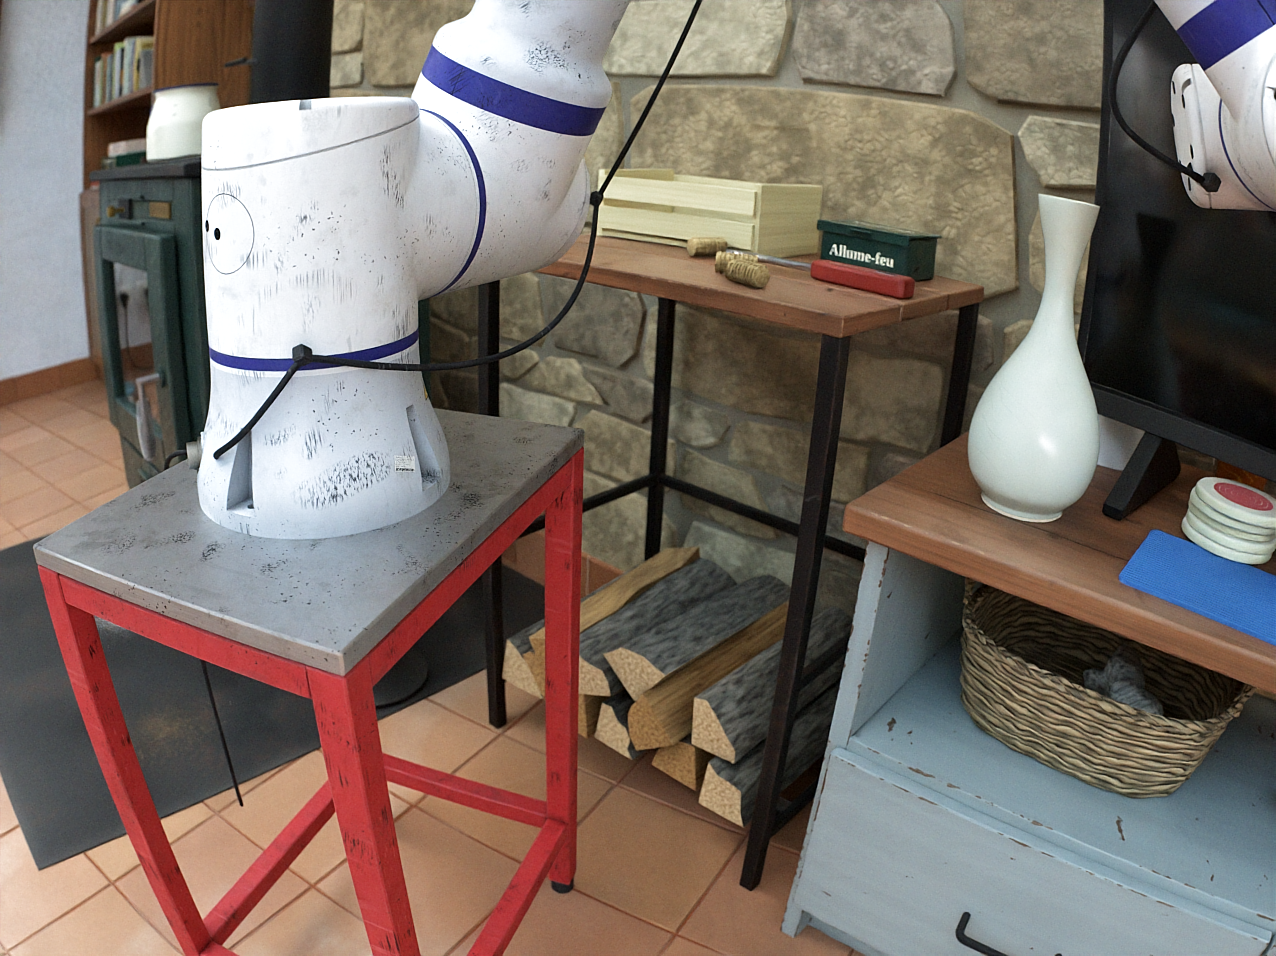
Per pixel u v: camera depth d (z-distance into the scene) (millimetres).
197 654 489
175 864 658
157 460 1316
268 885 808
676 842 1078
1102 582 591
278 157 484
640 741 1076
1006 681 746
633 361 1453
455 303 1714
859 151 1068
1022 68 877
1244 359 629
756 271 809
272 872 815
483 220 635
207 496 574
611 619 1175
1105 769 685
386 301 560
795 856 1053
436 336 1786
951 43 931
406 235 563
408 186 554
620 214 1102
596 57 643
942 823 722
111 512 577
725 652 1145
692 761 1037
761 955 898
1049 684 705
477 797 962
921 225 1039
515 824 1095
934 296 870
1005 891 687
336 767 480
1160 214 667
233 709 1254
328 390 550
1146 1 605
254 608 476
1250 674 492
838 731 805
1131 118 662
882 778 760
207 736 1184
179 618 481
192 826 1008
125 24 2157
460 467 689
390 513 586
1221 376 652
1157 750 643
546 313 1565
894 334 1110
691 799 1158
